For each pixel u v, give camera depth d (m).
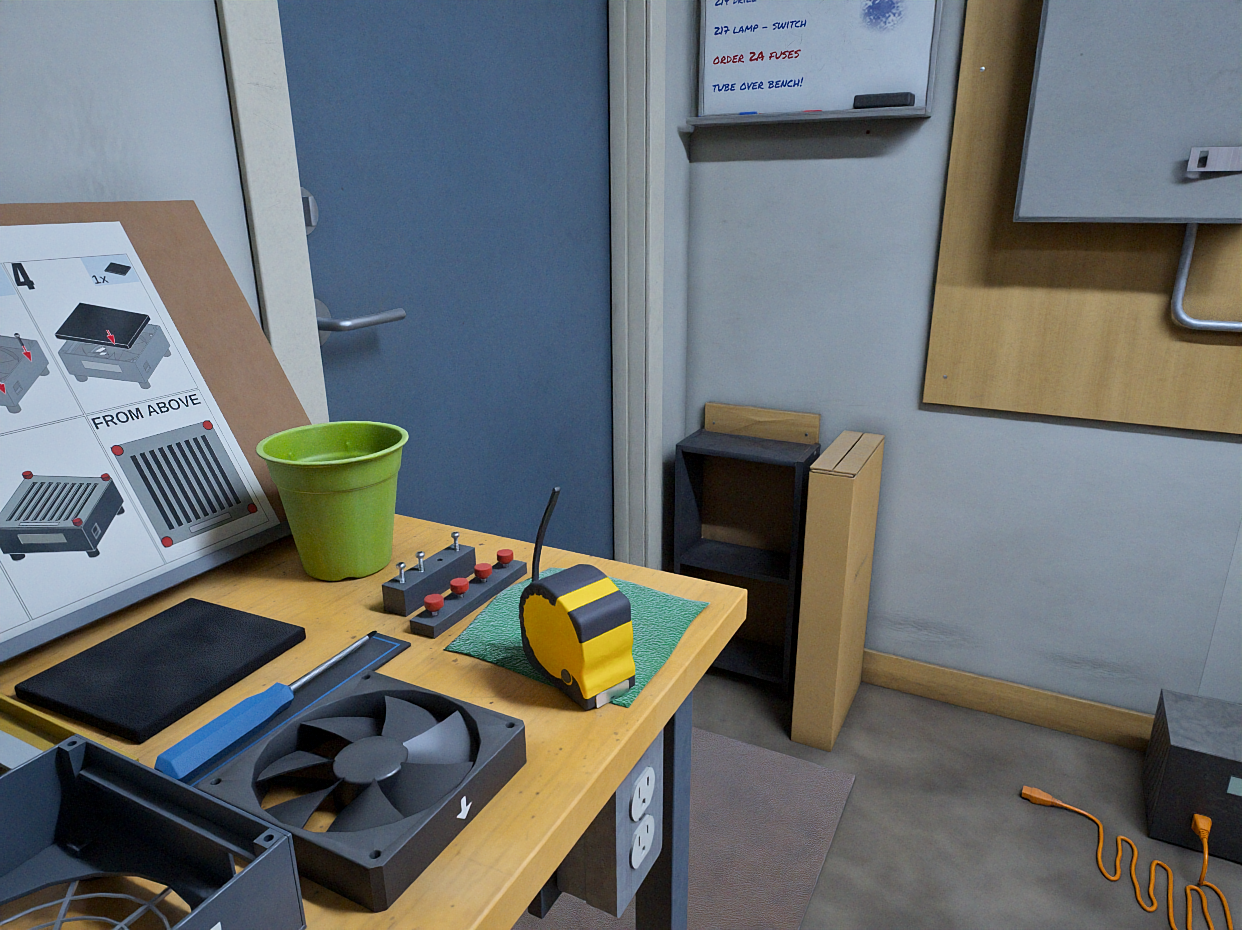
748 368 1.972
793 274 1.859
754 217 1.863
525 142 1.456
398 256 1.218
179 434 0.703
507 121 1.402
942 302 1.716
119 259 0.718
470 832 0.415
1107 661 1.786
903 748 1.814
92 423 0.651
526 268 1.513
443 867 0.394
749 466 2.009
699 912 1.402
